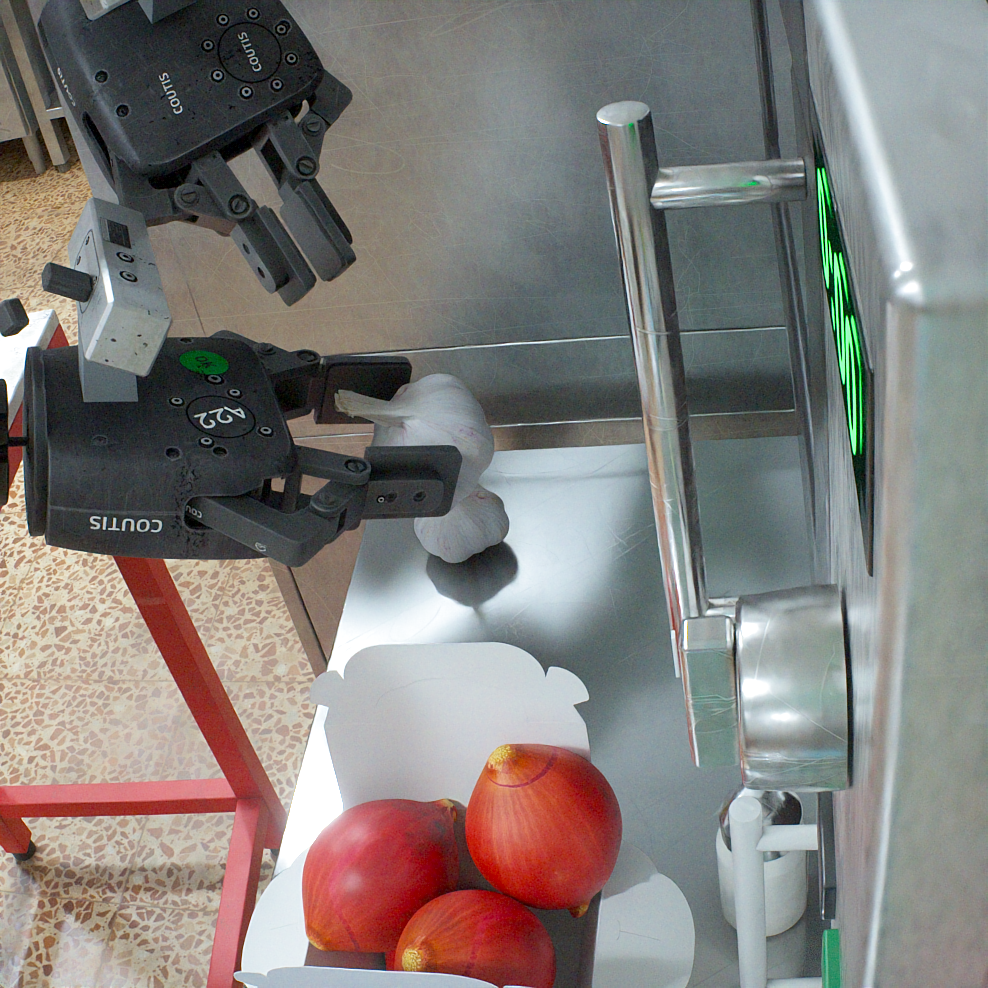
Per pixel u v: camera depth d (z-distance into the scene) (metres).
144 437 0.497
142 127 0.529
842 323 0.199
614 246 0.923
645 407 0.331
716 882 0.704
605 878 0.591
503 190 0.904
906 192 0.156
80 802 1.693
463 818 0.657
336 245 0.563
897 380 0.152
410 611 0.898
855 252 0.177
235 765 1.613
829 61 0.192
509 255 0.939
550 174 0.891
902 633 0.179
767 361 0.971
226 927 1.515
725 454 0.958
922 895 0.223
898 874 0.218
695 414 1.013
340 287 0.974
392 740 0.640
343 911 0.588
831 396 0.266
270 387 0.549
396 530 0.960
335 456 0.531
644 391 0.327
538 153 0.881
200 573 2.196
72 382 0.511
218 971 1.470
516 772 0.579
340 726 0.640
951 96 0.173
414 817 0.614
